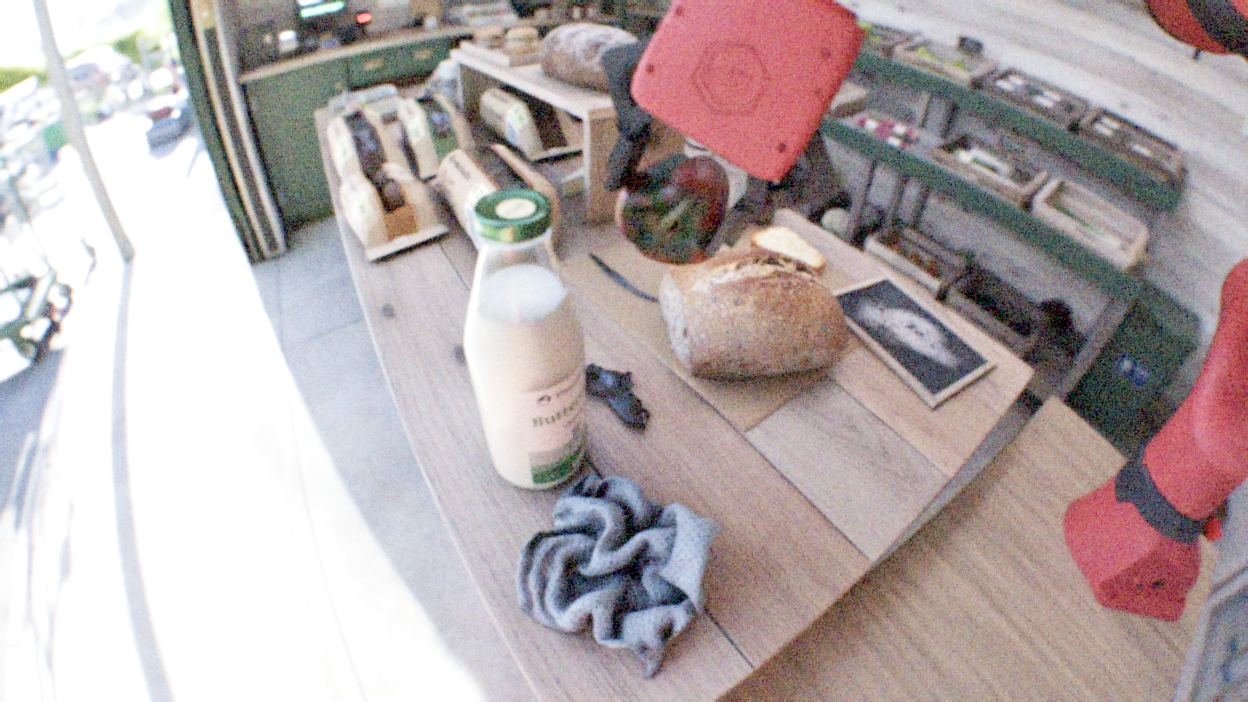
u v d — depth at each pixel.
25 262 2.094
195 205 2.631
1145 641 0.342
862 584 0.435
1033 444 0.570
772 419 0.498
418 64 2.226
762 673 0.371
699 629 0.337
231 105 1.622
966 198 1.511
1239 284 0.286
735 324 0.490
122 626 0.778
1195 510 0.309
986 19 1.673
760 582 0.367
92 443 1.175
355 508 1.209
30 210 1.547
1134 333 1.361
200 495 1.141
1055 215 1.264
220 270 2.031
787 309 0.495
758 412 0.504
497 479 0.426
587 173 0.722
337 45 1.924
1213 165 1.109
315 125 2.082
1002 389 0.545
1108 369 1.487
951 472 0.450
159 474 1.159
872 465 0.457
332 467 1.298
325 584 1.031
